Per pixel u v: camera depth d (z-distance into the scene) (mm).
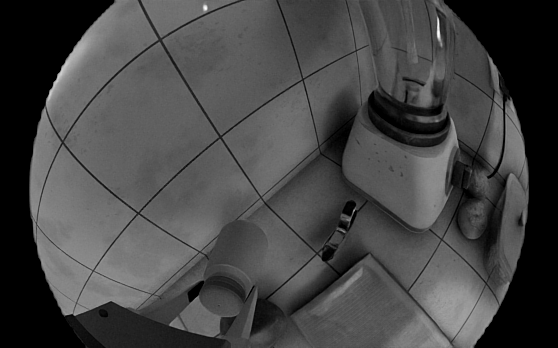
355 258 287
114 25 83
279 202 381
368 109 238
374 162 252
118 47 108
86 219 171
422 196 212
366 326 216
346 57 305
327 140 407
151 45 134
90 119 129
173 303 119
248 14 172
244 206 359
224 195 315
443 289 207
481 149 254
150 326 60
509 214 143
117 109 149
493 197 230
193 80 189
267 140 309
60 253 140
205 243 345
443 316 181
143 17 103
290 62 251
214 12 149
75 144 126
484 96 174
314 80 296
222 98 225
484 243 204
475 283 178
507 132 151
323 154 413
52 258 121
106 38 88
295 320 249
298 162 387
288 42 228
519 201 129
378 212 314
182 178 250
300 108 313
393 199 253
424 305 208
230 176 302
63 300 135
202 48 172
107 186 180
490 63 89
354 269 262
